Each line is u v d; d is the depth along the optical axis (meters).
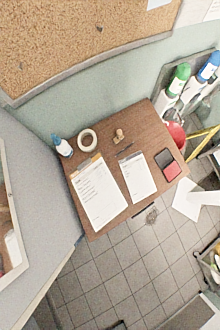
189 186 1.323
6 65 0.191
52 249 0.254
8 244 0.145
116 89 0.451
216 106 1.227
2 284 0.115
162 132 0.562
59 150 0.453
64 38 0.211
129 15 0.229
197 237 1.207
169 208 1.288
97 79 0.364
